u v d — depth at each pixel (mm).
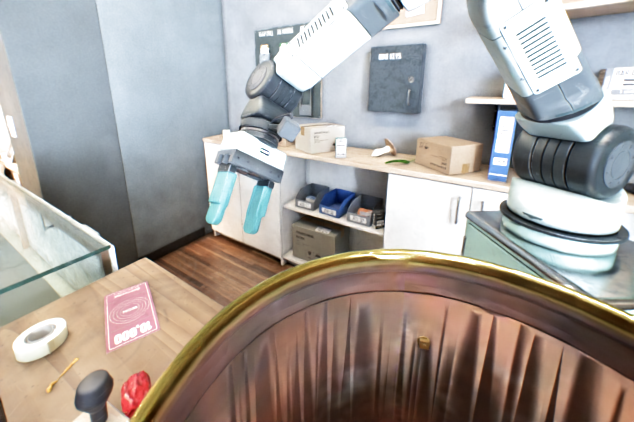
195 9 2239
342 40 401
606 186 433
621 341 166
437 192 1409
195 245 2444
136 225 2088
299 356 223
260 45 2260
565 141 446
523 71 384
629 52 1209
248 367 188
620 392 172
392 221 1574
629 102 1071
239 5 2321
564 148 443
